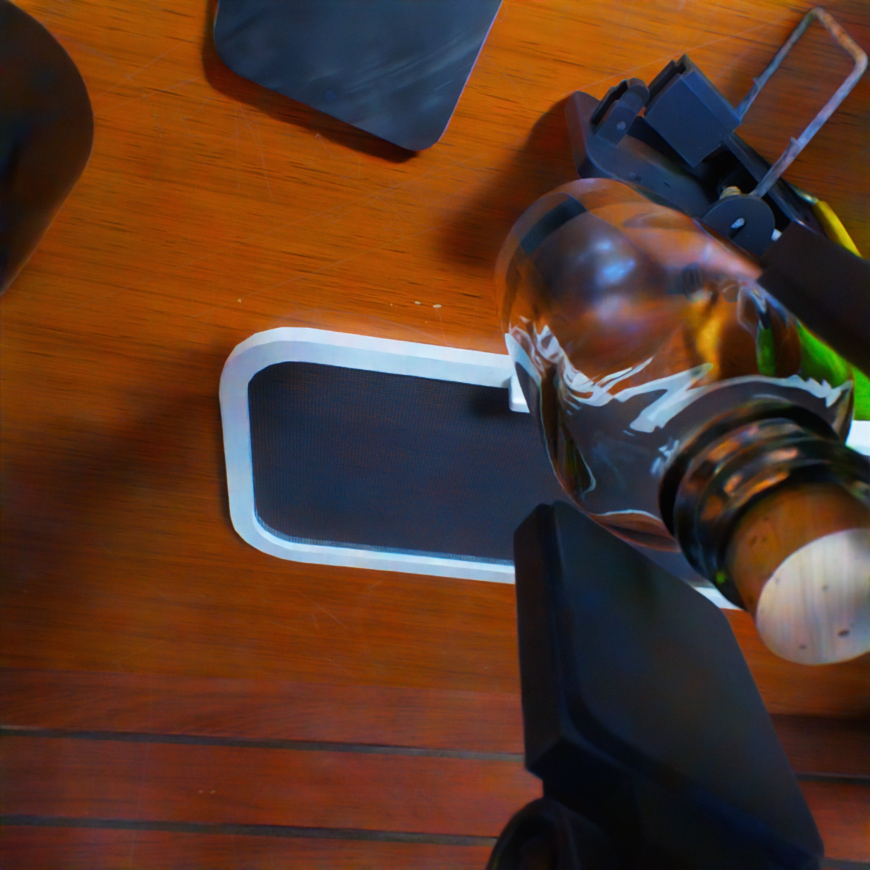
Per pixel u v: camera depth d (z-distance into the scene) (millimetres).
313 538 421
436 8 219
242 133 256
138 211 279
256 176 267
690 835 67
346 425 359
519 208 273
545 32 231
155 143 260
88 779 522
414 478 381
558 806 65
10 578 465
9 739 532
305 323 314
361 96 237
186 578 461
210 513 413
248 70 233
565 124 251
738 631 491
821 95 243
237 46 228
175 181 270
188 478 391
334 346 312
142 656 537
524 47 234
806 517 69
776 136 253
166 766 530
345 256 290
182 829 515
